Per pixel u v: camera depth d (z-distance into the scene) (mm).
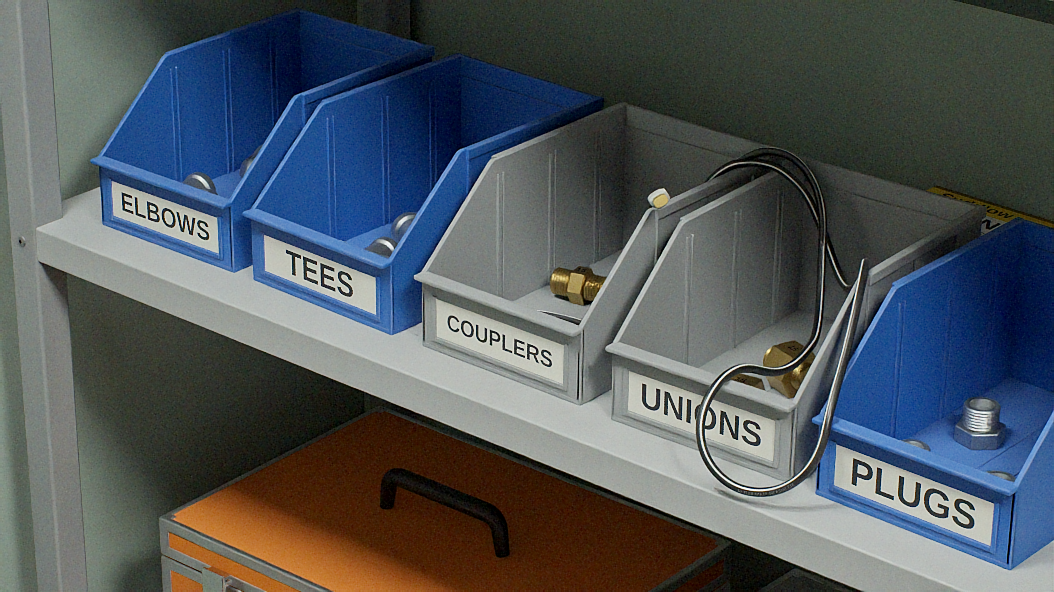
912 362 1829
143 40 2334
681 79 2303
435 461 2417
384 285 1993
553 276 2050
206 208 2103
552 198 2057
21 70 2131
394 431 2469
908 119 2163
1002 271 1889
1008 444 1846
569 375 1899
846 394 1774
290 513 2327
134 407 2451
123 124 2176
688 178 2079
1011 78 2087
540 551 2271
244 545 2276
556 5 2370
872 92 2177
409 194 2200
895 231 1966
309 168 2102
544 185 2045
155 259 2130
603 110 2085
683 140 2070
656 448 1845
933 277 1818
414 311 2016
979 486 1692
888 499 1745
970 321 1875
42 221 2190
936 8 2112
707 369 1949
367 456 2424
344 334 2007
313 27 2298
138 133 2192
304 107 2116
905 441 1789
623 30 2329
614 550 2274
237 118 2278
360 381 1985
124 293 2136
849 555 1727
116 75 2321
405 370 1952
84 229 2184
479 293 1930
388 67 2181
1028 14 2059
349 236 2159
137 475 2479
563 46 2380
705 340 1949
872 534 1739
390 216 2187
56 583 2323
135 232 2168
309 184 2107
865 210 1976
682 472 1813
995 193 2130
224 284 2088
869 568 1720
